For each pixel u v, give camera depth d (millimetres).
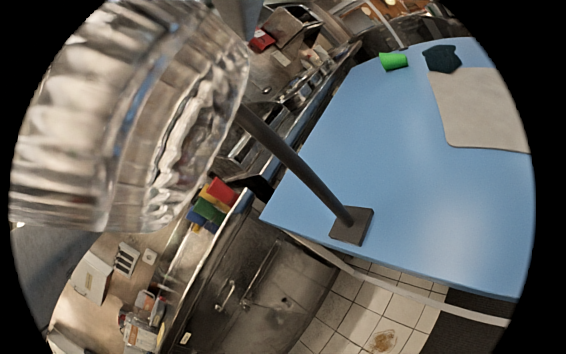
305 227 318
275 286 690
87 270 497
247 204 568
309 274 796
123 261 698
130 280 771
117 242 729
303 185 406
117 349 584
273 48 1173
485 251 58
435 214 136
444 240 113
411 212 167
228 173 810
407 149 212
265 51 1135
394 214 188
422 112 204
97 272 543
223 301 567
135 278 793
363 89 444
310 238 301
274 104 731
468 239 85
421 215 153
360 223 215
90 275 507
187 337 483
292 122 608
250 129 138
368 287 809
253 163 668
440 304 323
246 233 601
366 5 2082
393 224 183
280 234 680
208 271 509
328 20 1663
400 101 269
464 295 306
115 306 674
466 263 77
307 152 491
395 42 1255
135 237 803
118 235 734
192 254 638
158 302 561
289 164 162
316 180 176
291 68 1303
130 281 770
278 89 1253
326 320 871
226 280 571
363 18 1530
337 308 874
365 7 2217
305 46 1385
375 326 625
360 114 379
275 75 1222
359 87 476
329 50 2979
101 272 565
